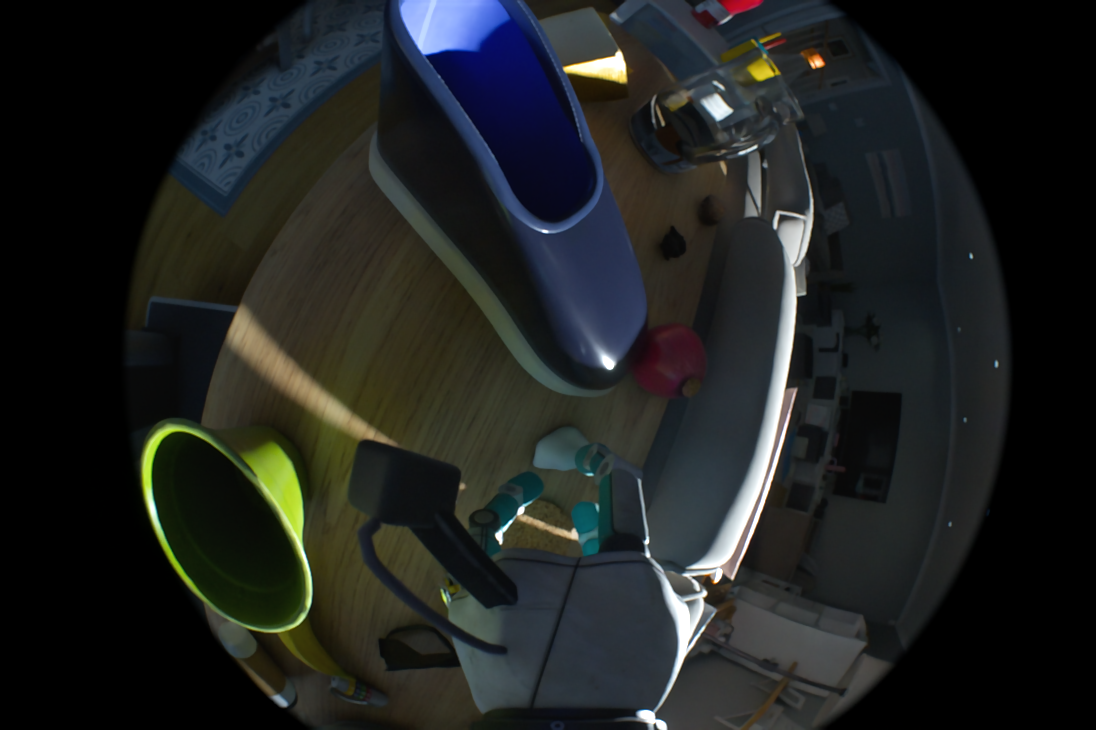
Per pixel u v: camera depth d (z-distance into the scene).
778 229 0.433
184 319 0.315
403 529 0.201
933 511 1.292
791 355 2.190
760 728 0.330
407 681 0.175
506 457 0.250
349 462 0.182
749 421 0.307
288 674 0.092
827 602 1.919
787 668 0.738
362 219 0.182
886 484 2.051
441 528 0.064
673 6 0.322
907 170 1.346
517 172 0.200
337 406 0.178
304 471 0.153
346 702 0.121
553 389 0.266
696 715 0.564
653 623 0.067
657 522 0.301
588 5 1.274
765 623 1.049
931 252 1.810
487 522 0.148
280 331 0.152
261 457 0.096
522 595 0.072
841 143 1.814
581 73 0.221
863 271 3.101
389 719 0.143
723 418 0.311
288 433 0.155
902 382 2.350
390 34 0.058
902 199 1.688
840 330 3.176
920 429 1.904
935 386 1.842
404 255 0.202
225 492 0.102
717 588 1.193
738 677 0.843
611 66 0.213
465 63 0.127
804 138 2.108
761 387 0.320
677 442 0.339
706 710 0.592
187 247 0.383
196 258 0.423
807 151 2.018
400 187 0.171
